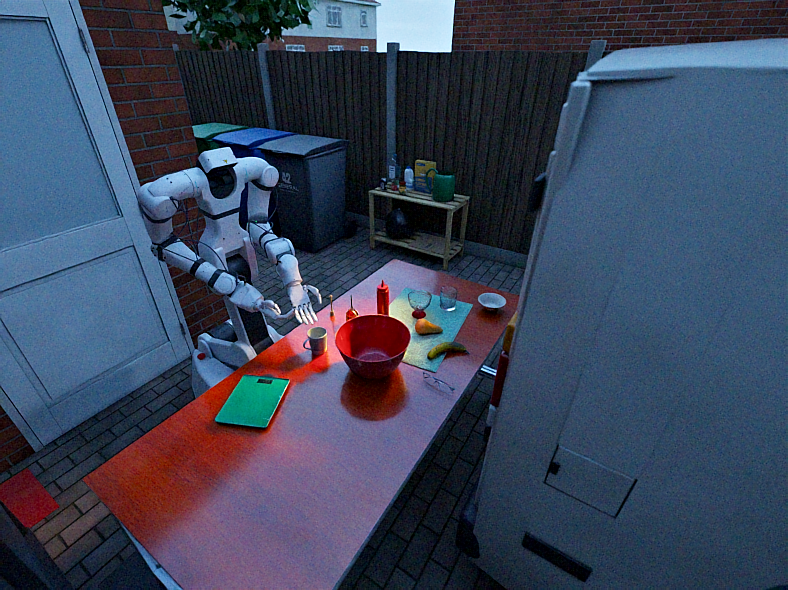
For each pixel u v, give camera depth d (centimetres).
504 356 95.4
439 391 141.8
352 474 113.9
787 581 72.6
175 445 122.2
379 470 115.0
